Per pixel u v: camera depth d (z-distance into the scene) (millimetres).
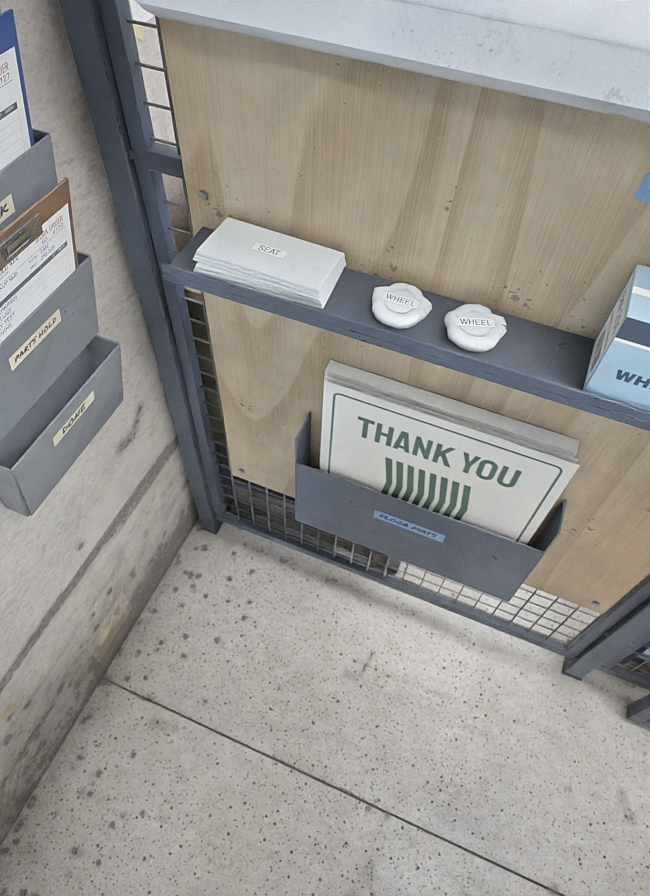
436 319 843
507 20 482
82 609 1423
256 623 1756
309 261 845
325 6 523
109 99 852
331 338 1029
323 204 835
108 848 1439
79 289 911
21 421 999
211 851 1441
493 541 1171
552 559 1275
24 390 900
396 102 694
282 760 1556
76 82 878
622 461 984
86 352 1100
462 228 782
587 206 700
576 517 1139
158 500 1615
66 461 1066
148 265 1084
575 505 1113
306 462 1322
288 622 1761
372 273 892
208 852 1440
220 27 594
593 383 752
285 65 711
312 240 889
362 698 1647
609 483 1035
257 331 1089
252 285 856
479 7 484
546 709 1645
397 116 706
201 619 1758
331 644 1728
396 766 1555
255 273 839
